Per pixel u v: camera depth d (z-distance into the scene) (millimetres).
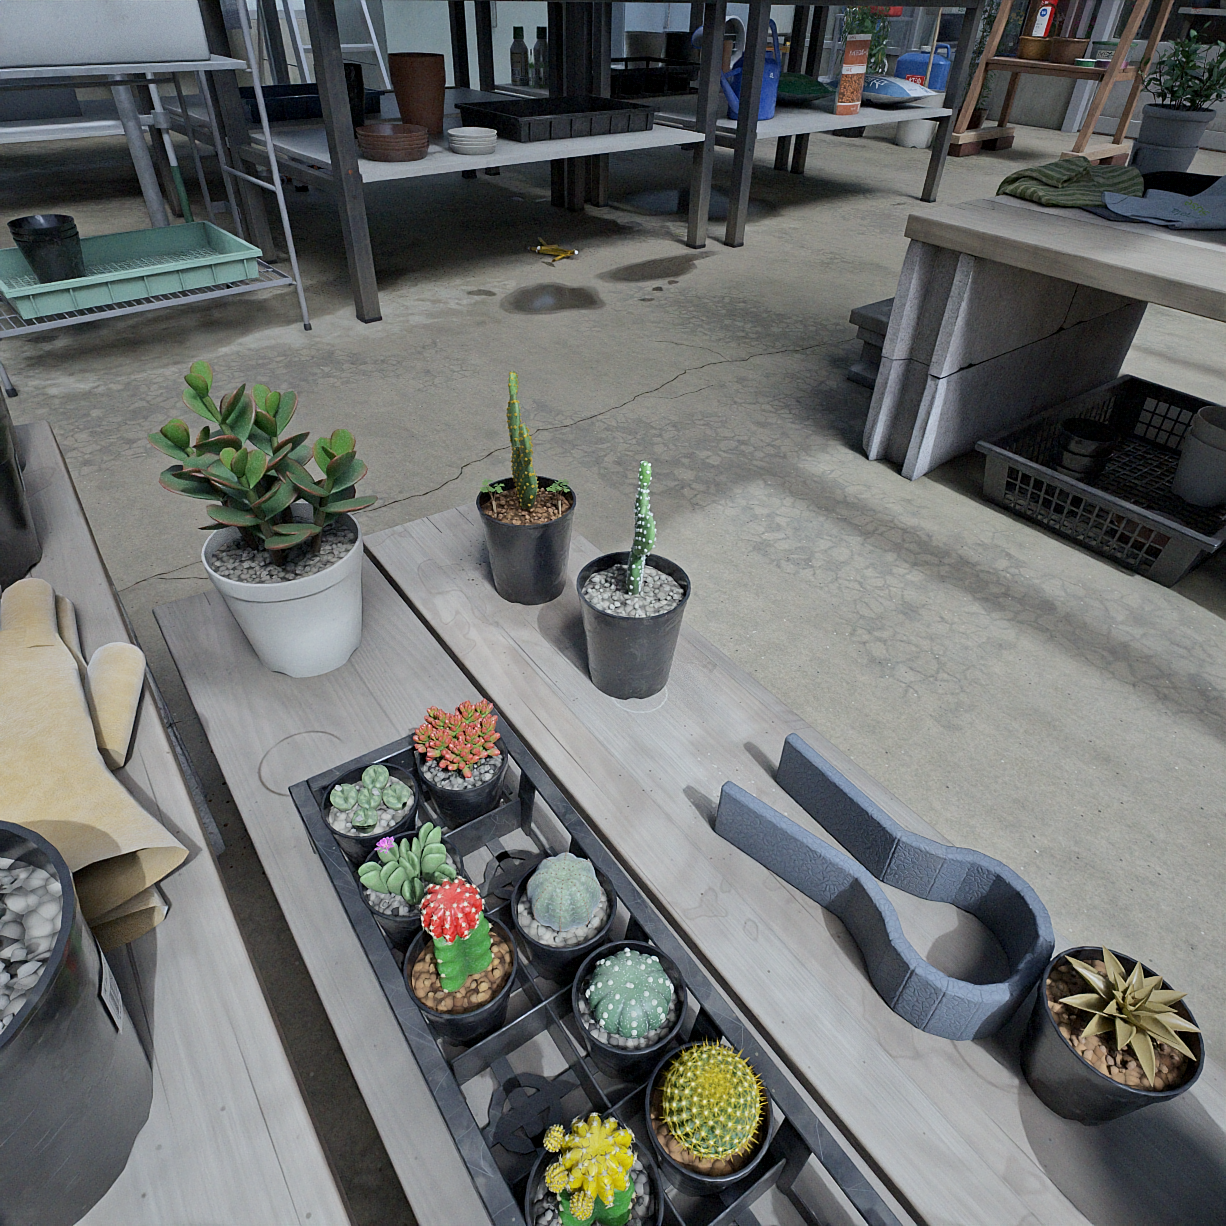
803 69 6113
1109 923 765
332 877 464
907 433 1436
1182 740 955
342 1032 450
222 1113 248
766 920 512
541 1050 446
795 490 1393
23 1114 188
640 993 400
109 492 1321
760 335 1986
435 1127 415
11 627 374
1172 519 1316
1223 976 727
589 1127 313
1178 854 829
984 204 1308
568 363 1808
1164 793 891
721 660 704
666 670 660
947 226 1204
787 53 5826
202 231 1973
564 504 742
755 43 2276
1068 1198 398
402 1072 435
